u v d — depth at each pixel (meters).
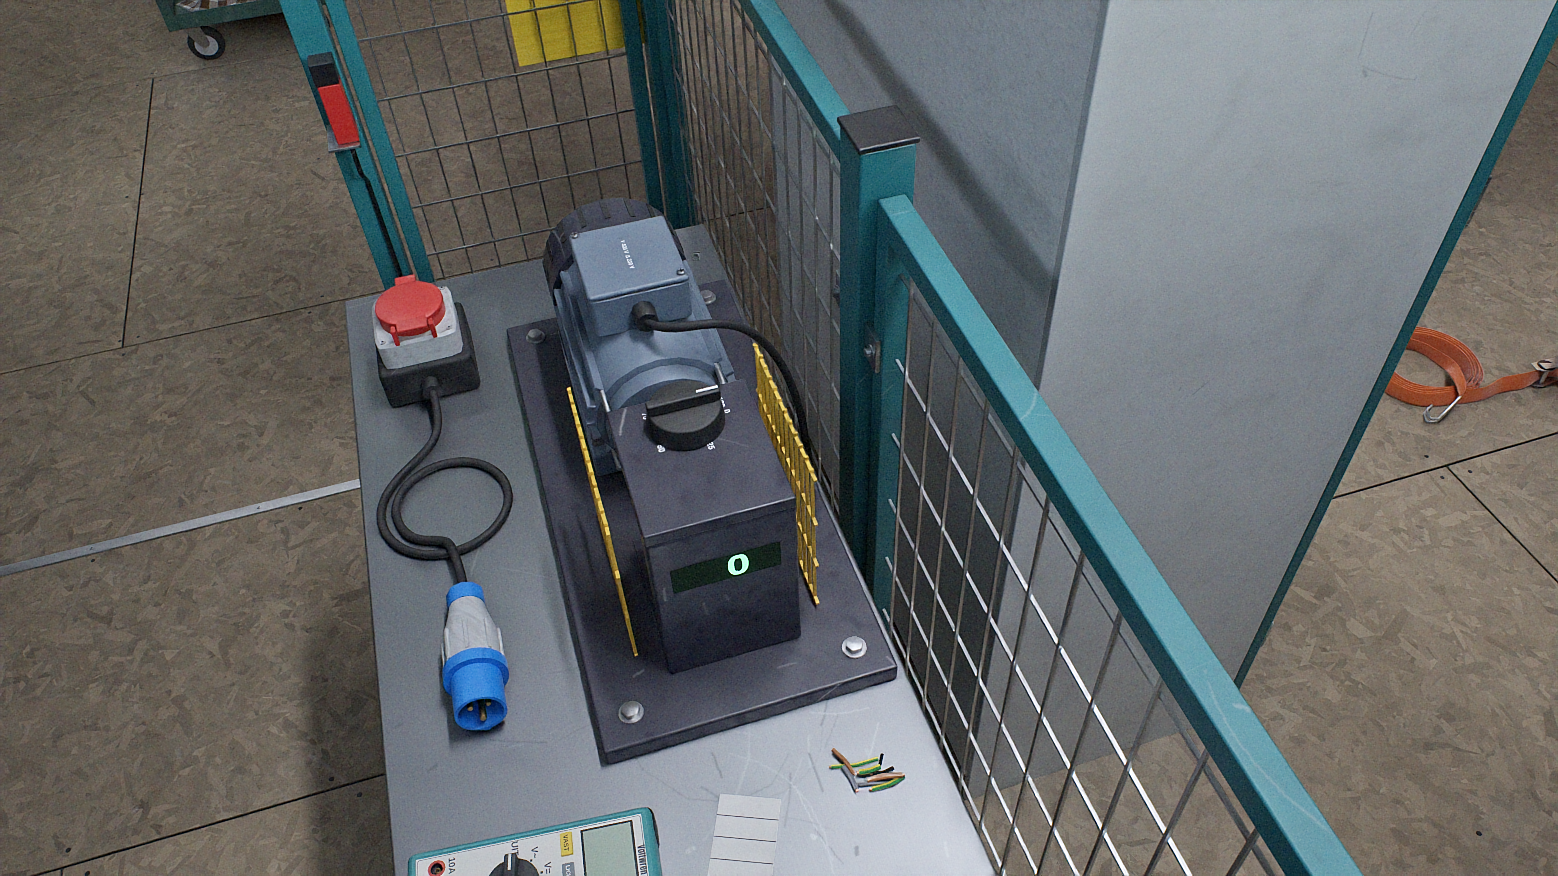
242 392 2.428
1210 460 1.295
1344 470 1.404
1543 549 2.034
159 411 2.398
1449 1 0.927
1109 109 0.899
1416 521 2.086
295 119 3.159
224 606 2.053
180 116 3.191
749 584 0.943
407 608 1.085
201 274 2.706
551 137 3.051
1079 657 1.536
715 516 0.873
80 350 2.538
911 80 1.239
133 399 2.425
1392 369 1.280
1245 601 1.569
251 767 1.837
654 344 1.061
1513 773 1.754
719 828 0.925
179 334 2.563
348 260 2.722
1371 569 2.019
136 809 1.796
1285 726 1.821
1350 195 1.055
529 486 1.183
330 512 2.194
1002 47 1.011
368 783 1.811
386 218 1.915
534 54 1.835
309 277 2.684
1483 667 1.879
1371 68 0.953
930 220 1.287
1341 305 1.167
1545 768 1.758
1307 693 1.859
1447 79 0.988
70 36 3.532
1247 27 0.884
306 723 1.888
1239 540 1.445
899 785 0.947
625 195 2.861
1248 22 0.881
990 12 1.017
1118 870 1.676
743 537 0.898
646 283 1.050
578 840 0.876
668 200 2.065
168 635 2.015
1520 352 2.371
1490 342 2.395
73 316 2.618
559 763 0.971
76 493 2.250
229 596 2.068
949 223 1.234
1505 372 2.334
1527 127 2.920
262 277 2.690
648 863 0.863
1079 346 1.088
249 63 3.378
